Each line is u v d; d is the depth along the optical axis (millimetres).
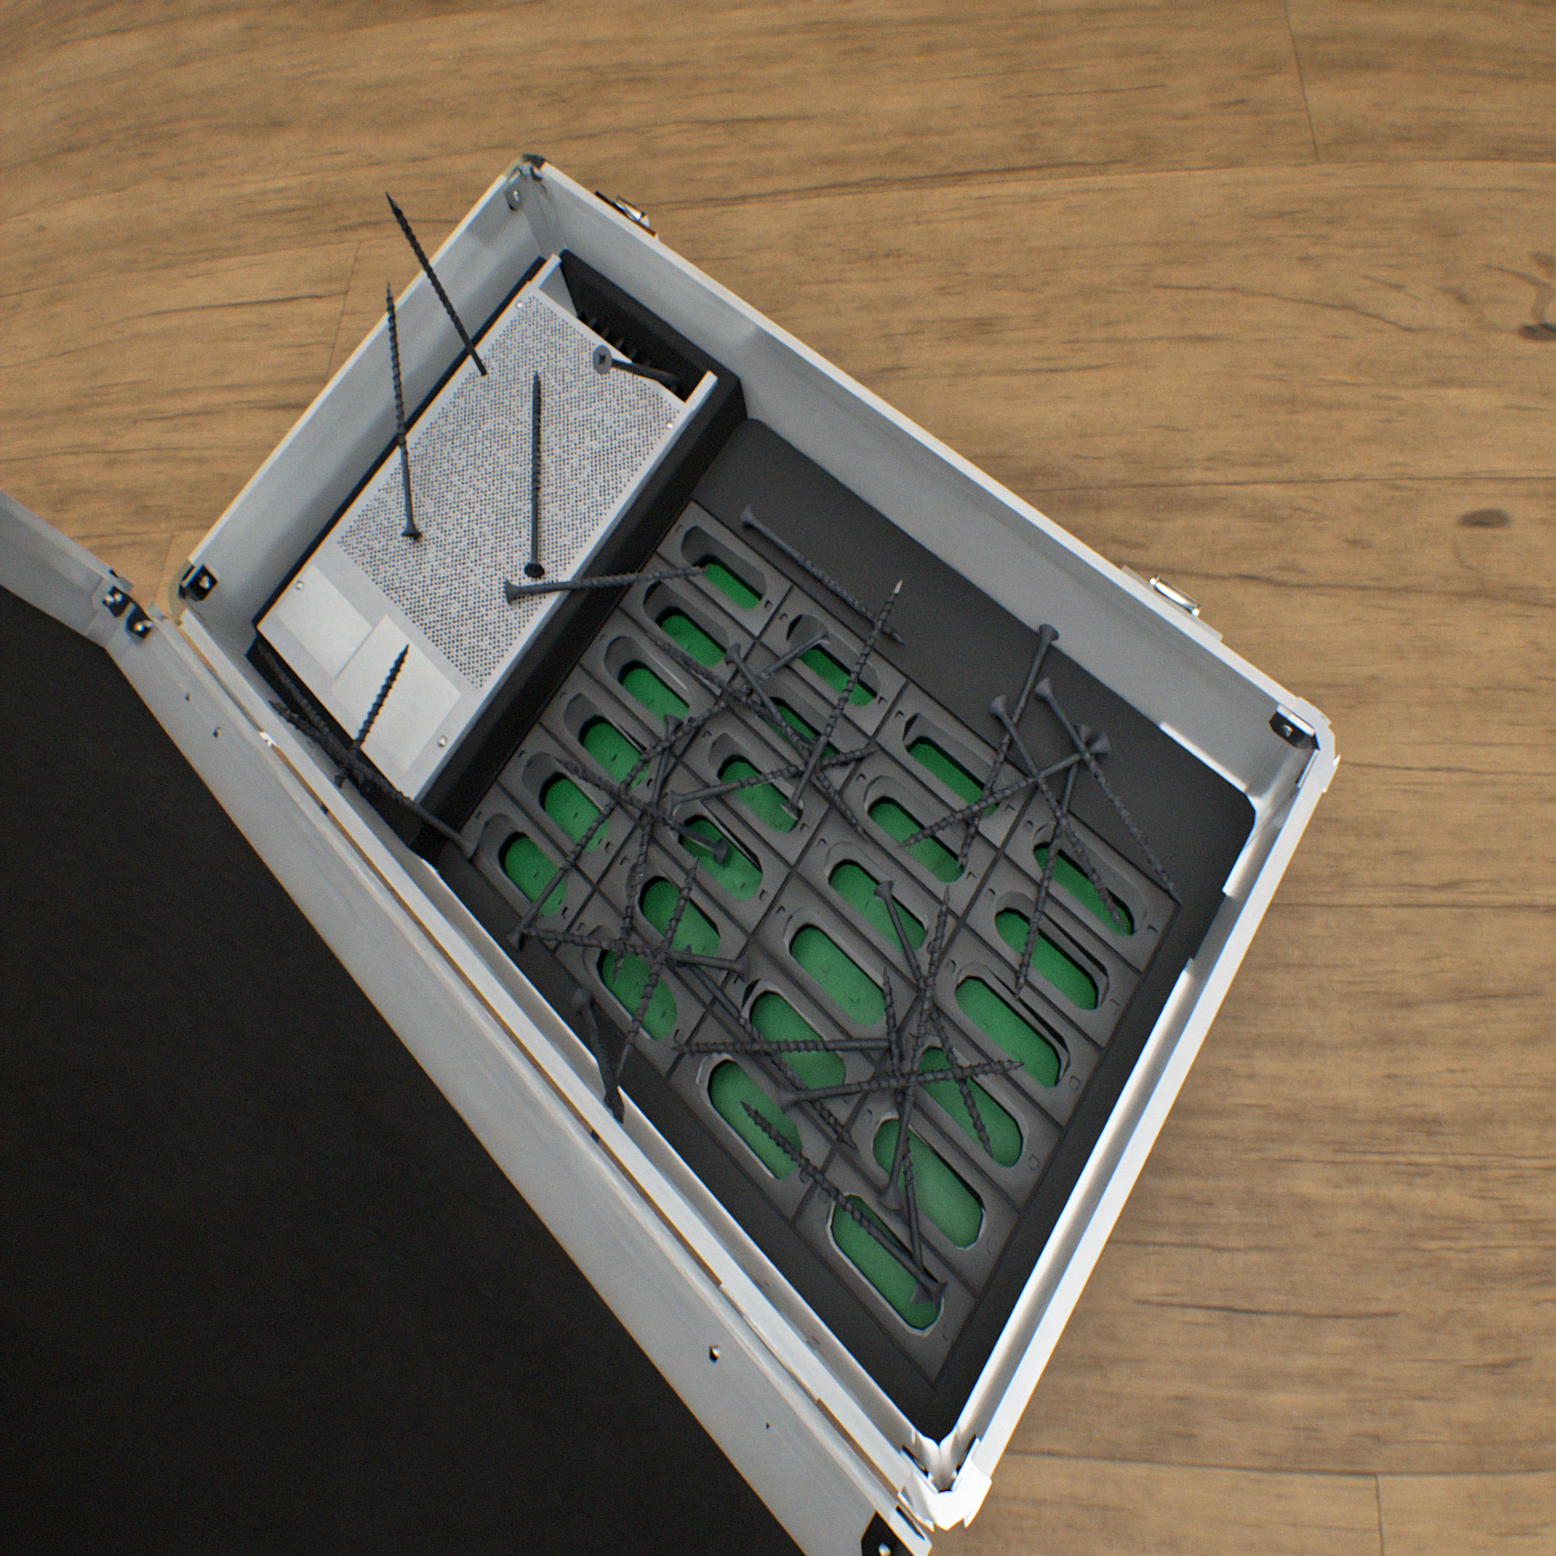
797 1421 270
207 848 313
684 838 435
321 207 617
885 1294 366
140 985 217
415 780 404
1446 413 466
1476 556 441
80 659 351
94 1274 142
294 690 423
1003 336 514
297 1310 175
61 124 697
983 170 552
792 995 377
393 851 365
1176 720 385
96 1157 162
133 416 582
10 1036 167
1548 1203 356
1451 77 533
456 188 605
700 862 430
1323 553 451
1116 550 465
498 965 376
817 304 537
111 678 365
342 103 648
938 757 431
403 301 440
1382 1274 357
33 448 587
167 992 224
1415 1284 355
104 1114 173
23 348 619
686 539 452
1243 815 377
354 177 622
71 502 567
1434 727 419
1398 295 491
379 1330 190
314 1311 179
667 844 404
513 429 456
